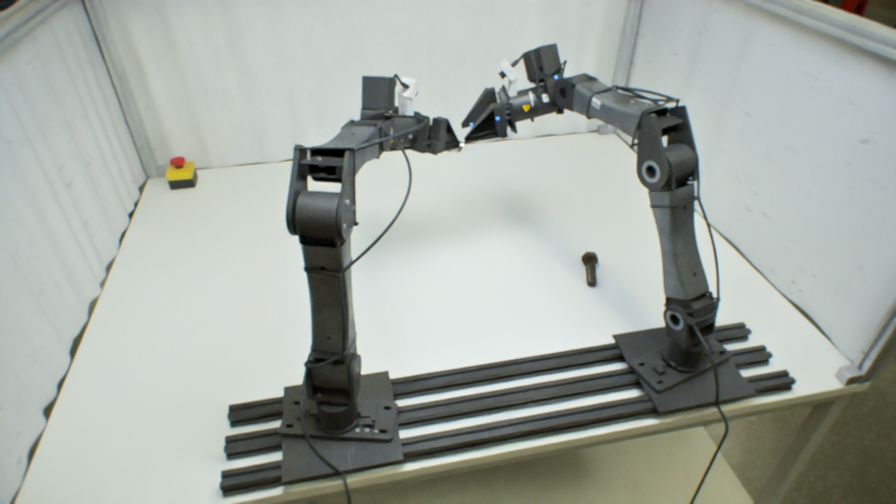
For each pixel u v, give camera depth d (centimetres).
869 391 200.7
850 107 105.0
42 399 101.6
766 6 117.1
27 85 109.4
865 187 104.8
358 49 162.4
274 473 88.6
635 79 177.9
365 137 80.4
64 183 118.6
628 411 98.2
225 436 94.0
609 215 152.8
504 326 119.0
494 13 163.9
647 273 133.1
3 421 89.5
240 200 158.6
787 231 123.9
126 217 148.3
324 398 89.8
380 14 157.7
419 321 120.1
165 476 91.5
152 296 126.4
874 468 176.7
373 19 158.1
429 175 170.1
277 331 117.7
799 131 117.7
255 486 88.8
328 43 159.4
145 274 132.5
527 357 108.0
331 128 174.1
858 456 180.0
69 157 121.6
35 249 105.0
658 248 140.9
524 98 114.1
